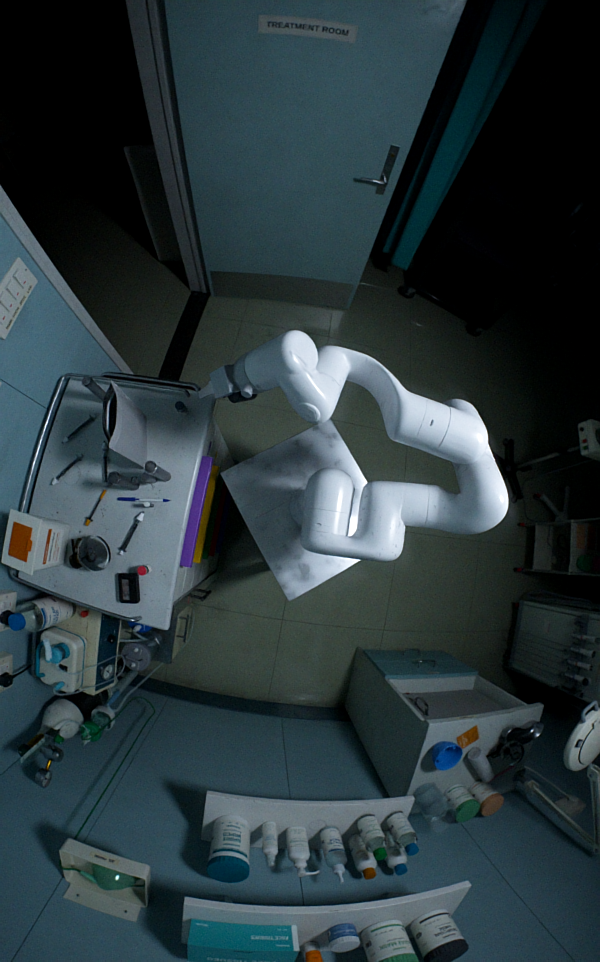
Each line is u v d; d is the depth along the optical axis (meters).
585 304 2.527
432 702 0.998
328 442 0.930
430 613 1.655
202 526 0.890
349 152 0.949
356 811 0.566
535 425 2.019
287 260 1.639
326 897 0.348
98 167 2.346
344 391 1.906
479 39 0.440
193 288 1.958
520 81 1.514
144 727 0.995
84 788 0.558
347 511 0.584
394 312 2.093
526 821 0.511
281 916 0.227
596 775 0.376
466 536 1.778
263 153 0.977
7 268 0.459
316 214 1.305
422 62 0.512
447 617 1.657
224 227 1.399
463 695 1.046
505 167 2.578
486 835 0.501
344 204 1.229
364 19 0.393
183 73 0.590
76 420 0.762
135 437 0.655
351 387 1.917
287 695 1.487
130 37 1.465
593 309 2.537
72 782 0.560
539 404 2.070
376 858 0.412
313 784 0.840
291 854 0.442
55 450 0.738
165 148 0.945
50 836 0.335
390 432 0.477
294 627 1.580
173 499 0.745
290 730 1.217
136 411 0.700
